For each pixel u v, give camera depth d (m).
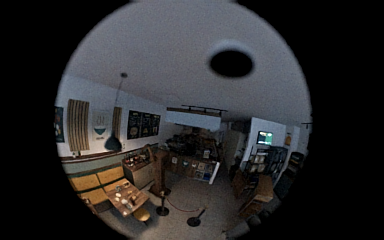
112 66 0.456
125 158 1.467
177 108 3.128
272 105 0.659
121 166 1.356
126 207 0.463
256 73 0.348
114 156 1.281
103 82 0.781
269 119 1.456
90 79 0.532
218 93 0.982
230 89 0.768
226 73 0.451
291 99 0.247
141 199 0.783
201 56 0.403
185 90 1.119
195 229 0.471
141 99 1.974
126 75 0.682
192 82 0.828
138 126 2.005
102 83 0.810
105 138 1.089
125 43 0.243
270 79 0.301
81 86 0.425
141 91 1.377
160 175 1.491
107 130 1.140
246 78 0.467
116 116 1.324
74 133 0.374
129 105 1.640
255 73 0.355
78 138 0.457
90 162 0.635
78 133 0.471
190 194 1.739
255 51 0.185
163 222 0.633
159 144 3.134
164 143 3.423
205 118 2.766
